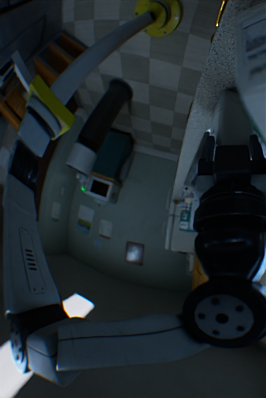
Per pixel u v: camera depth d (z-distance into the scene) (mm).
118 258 1294
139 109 1601
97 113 990
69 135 1290
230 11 162
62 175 1158
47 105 146
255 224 99
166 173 2291
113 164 1631
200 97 297
